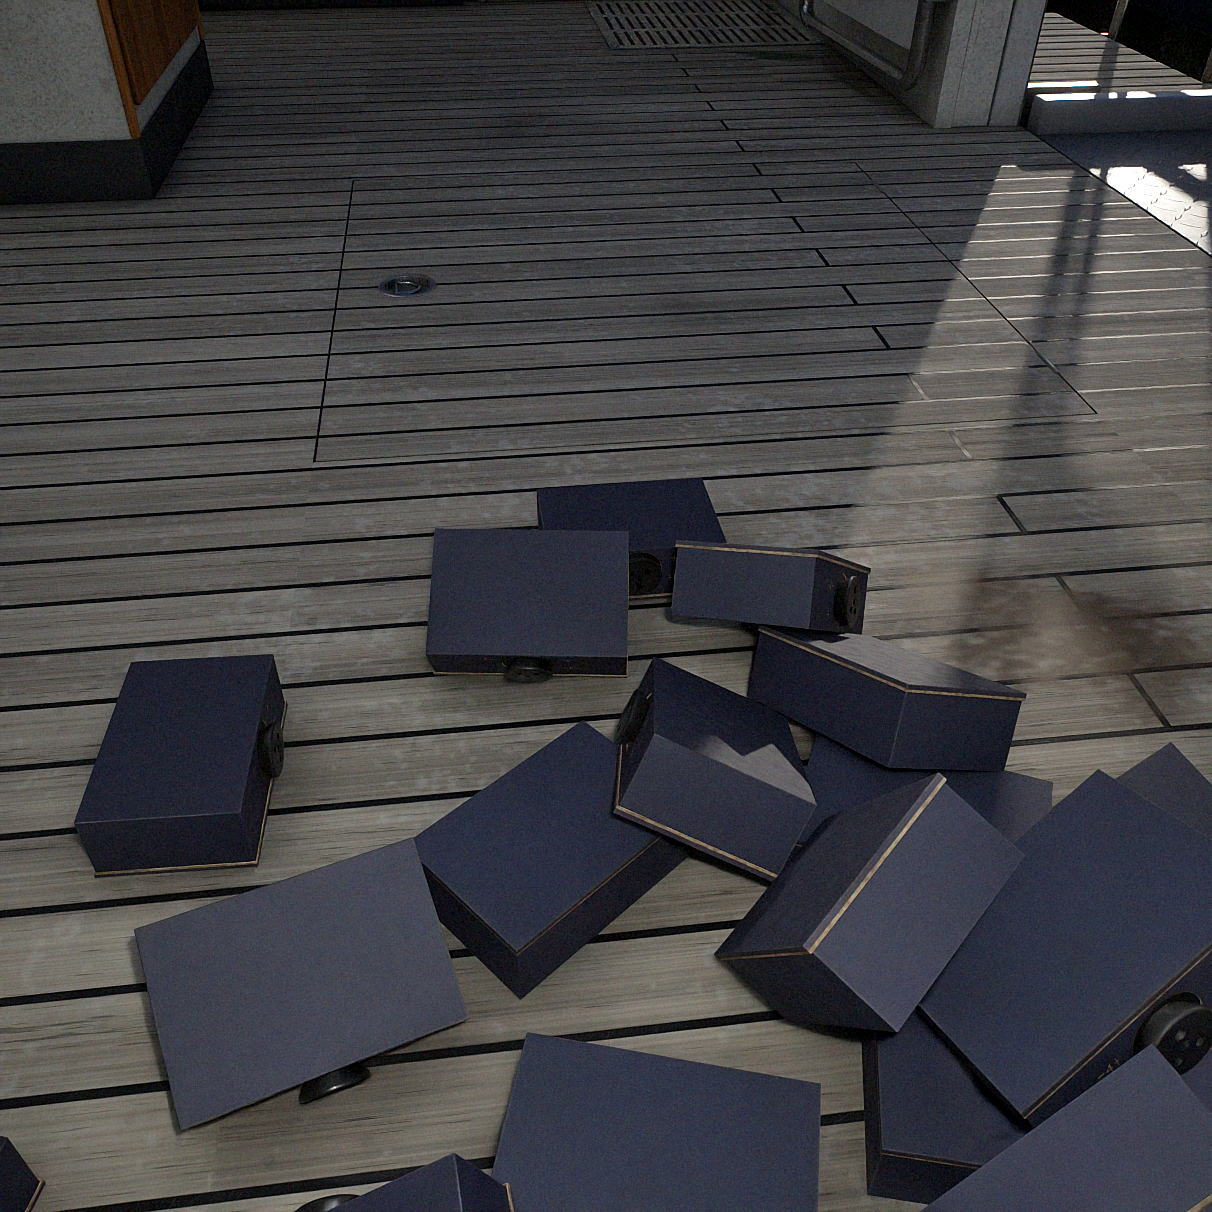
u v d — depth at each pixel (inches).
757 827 19.42
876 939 14.77
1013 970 15.93
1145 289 44.90
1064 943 15.81
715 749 19.68
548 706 25.94
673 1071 17.27
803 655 22.98
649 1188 15.90
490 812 21.31
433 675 26.76
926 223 50.60
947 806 15.53
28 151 50.61
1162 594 29.34
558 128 61.87
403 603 28.91
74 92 49.47
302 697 26.14
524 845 20.70
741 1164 16.17
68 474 33.71
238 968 17.73
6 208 51.60
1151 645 27.70
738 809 19.35
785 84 69.40
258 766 22.94
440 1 87.36
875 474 33.90
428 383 38.36
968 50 59.77
